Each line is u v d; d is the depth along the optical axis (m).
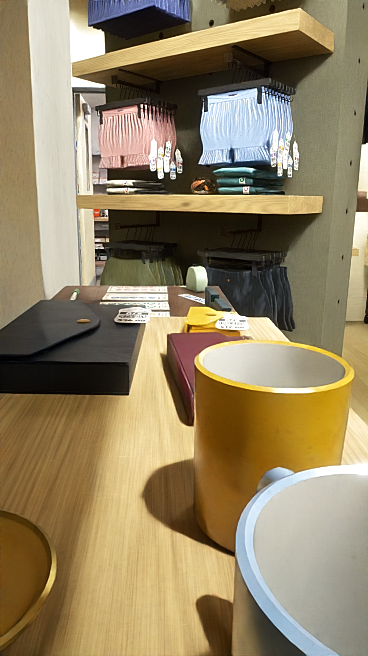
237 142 2.086
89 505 0.298
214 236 2.647
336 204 2.261
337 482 0.158
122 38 2.755
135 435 0.389
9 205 0.609
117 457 0.355
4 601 0.217
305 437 0.232
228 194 2.170
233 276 2.273
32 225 0.721
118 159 2.518
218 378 0.239
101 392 0.466
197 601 0.227
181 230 2.774
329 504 0.160
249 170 2.046
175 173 2.720
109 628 0.211
